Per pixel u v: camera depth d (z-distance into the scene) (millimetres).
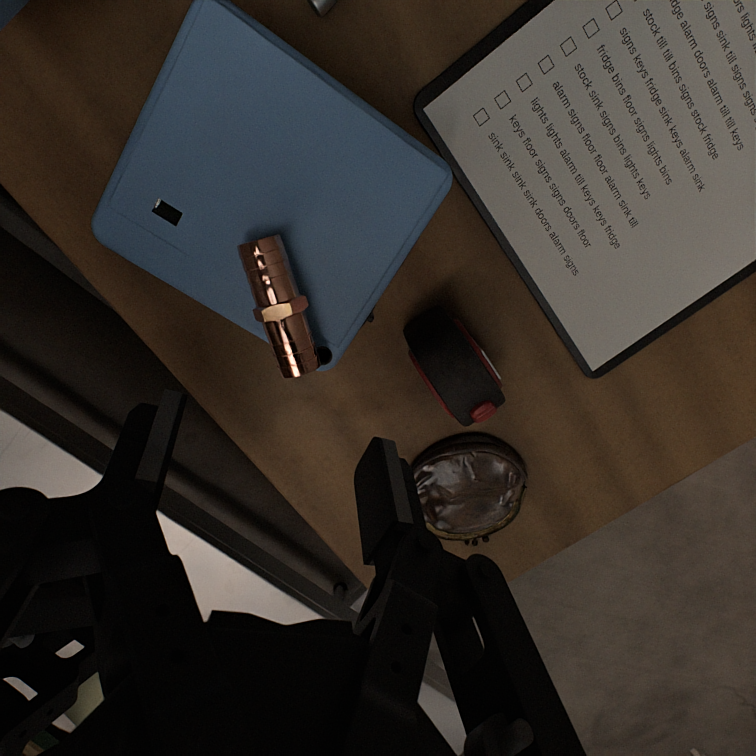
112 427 1205
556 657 1509
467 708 127
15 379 1156
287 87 209
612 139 311
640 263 336
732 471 1333
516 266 334
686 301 346
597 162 315
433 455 367
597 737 1627
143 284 329
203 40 202
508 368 360
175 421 137
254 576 638
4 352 1135
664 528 1380
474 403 296
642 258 335
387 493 150
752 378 372
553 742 108
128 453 127
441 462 367
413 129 308
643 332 352
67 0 278
